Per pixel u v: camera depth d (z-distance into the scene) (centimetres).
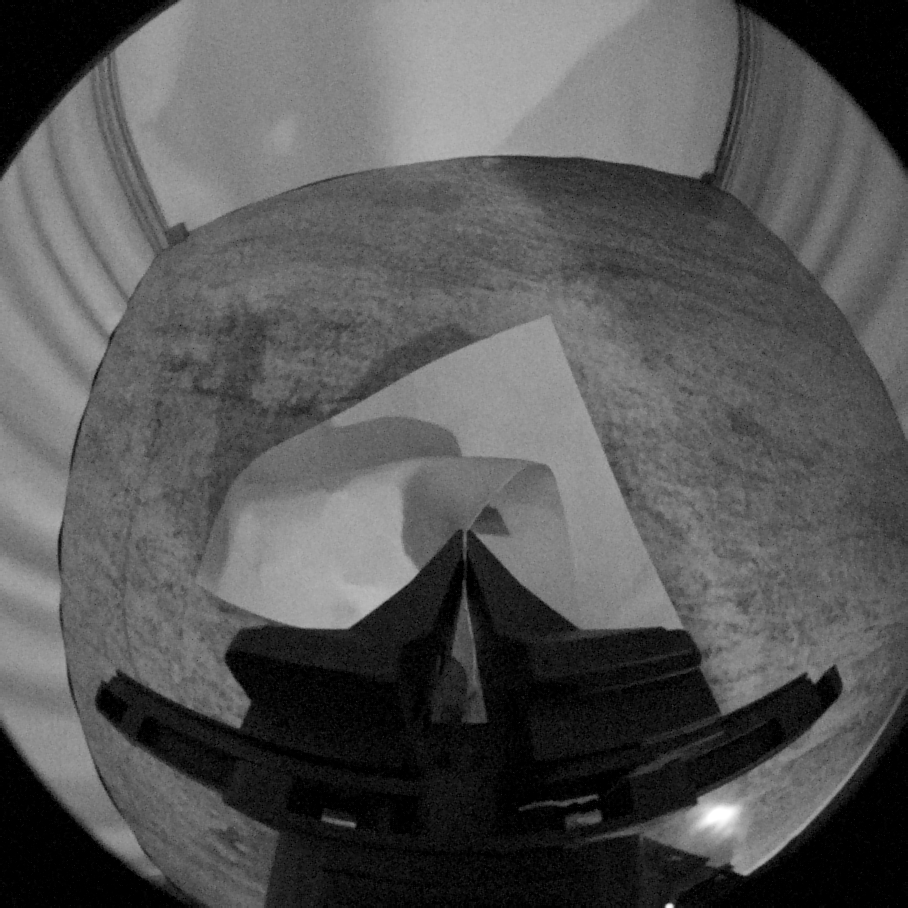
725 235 37.3
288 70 25.3
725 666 15.6
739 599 17.5
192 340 29.2
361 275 31.3
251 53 19.8
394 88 32.4
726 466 21.7
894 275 15.4
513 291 29.5
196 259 37.0
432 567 9.5
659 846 9.3
